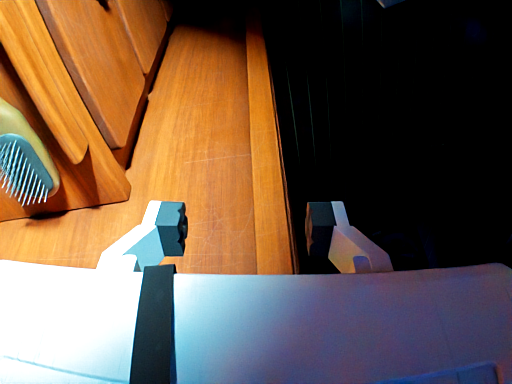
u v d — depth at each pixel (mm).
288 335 92
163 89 544
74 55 295
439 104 1289
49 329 88
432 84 1218
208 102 499
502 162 1554
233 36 626
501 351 83
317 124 1352
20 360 80
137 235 133
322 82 1210
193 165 422
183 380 81
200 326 94
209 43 623
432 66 1157
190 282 106
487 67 1146
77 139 310
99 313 95
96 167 356
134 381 70
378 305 99
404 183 1637
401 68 1168
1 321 87
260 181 343
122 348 87
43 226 400
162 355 78
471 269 109
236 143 434
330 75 1189
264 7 992
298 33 1064
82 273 107
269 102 419
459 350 85
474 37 1052
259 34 541
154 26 534
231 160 417
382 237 1892
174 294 102
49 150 332
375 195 1692
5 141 289
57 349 84
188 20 720
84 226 389
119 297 100
